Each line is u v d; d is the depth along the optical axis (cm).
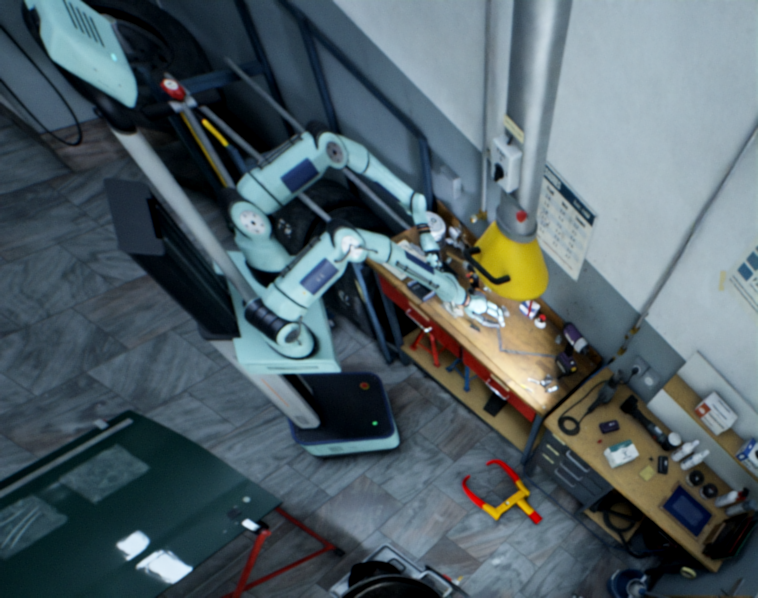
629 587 261.7
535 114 87.2
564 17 73.6
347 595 121.1
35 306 187.4
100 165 205.6
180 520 129.8
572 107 118.5
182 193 96.6
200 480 133.1
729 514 213.6
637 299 159.8
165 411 199.7
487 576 247.5
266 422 215.6
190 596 191.9
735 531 189.3
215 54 188.6
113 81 71.9
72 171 201.0
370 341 243.4
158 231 113.2
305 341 130.2
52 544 117.2
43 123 183.3
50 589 115.8
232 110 215.3
